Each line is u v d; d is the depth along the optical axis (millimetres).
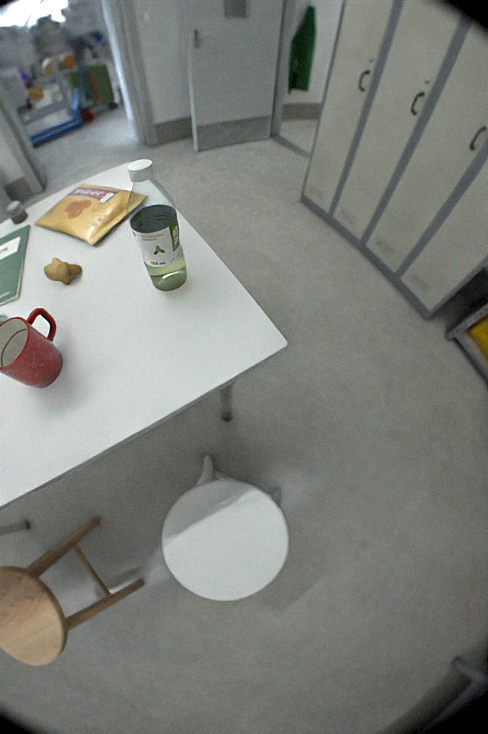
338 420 1075
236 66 1414
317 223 1594
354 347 1217
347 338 1237
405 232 1123
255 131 2068
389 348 1217
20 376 303
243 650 686
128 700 552
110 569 817
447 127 628
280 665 650
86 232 477
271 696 581
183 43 1334
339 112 991
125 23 1023
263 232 1537
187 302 424
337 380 1149
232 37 1177
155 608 759
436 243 996
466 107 513
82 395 359
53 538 850
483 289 1261
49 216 511
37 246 498
